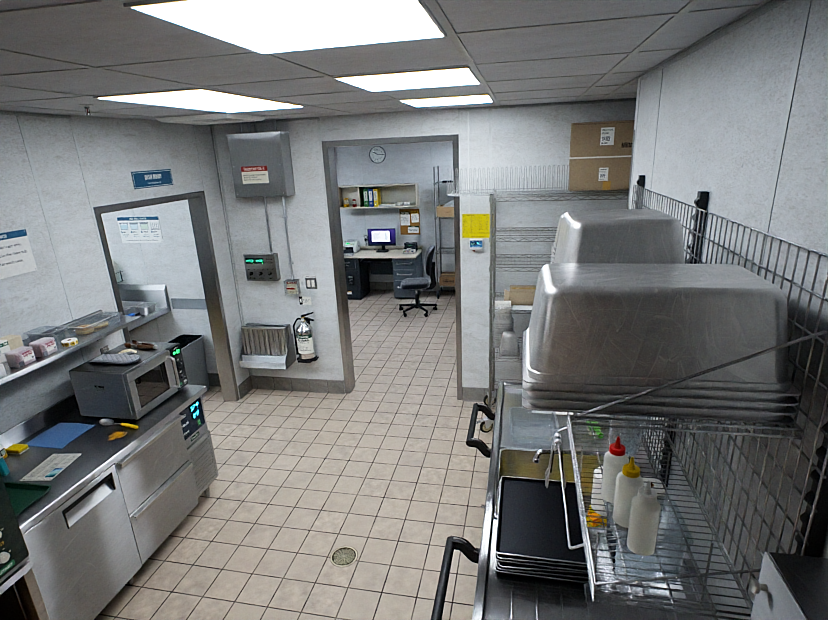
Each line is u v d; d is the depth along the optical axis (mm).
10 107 2728
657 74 2277
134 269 5413
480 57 1856
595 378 1038
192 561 3199
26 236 2979
